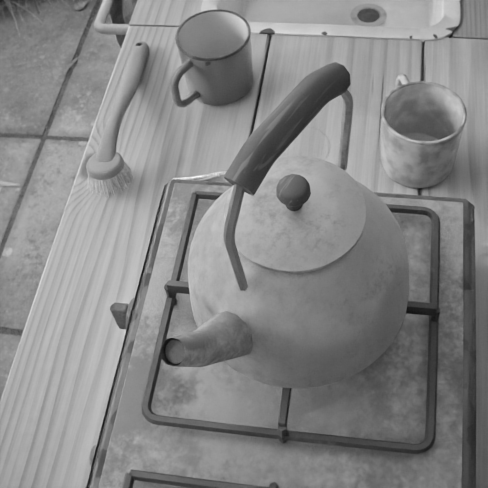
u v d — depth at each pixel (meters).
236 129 0.890
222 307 0.538
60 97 2.210
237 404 0.612
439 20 0.995
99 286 0.786
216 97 0.897
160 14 1.018
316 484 0.571
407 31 0.955
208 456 0.590
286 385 0.565
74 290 0.786
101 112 0.925
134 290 0.780
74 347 0.749
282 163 0.549
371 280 0.527
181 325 0.657
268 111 0.901
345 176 0.540
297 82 0.924
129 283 0.785
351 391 0.610
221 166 0.861
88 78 2.241
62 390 0.724
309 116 0.450
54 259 0.810
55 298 0.783
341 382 0.615
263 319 0.524
